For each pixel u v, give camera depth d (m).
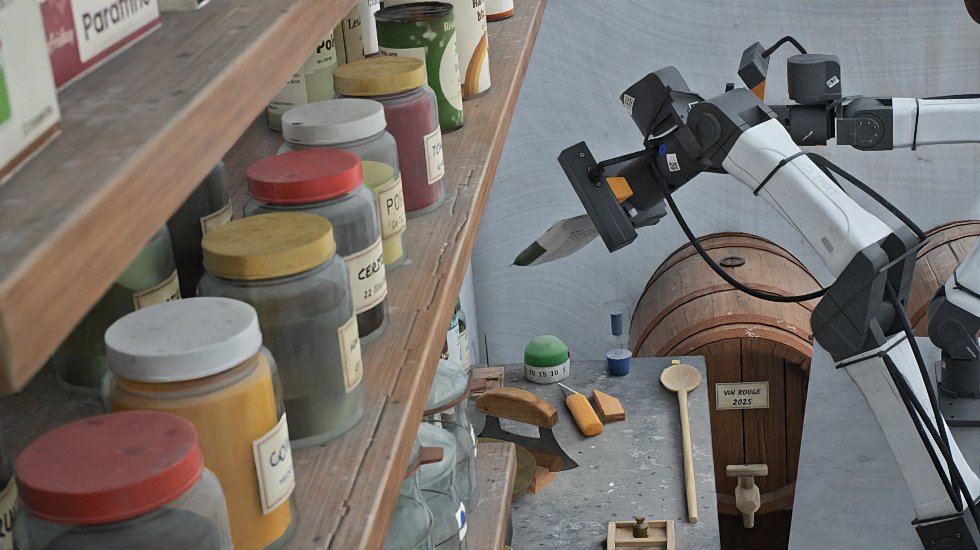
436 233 1.189
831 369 2.389
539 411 2.058
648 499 2.055
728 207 3.242
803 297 1.754
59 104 0.539
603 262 3.308
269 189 0.959
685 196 3.242
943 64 3.101
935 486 1.664
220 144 0.552
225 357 0.725
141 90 0.548
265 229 0.872
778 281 2.873
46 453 0.630
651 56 3.147
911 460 1.678
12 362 0.373
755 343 2.693
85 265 0.421
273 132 1.512
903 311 1.693
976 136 2.112
